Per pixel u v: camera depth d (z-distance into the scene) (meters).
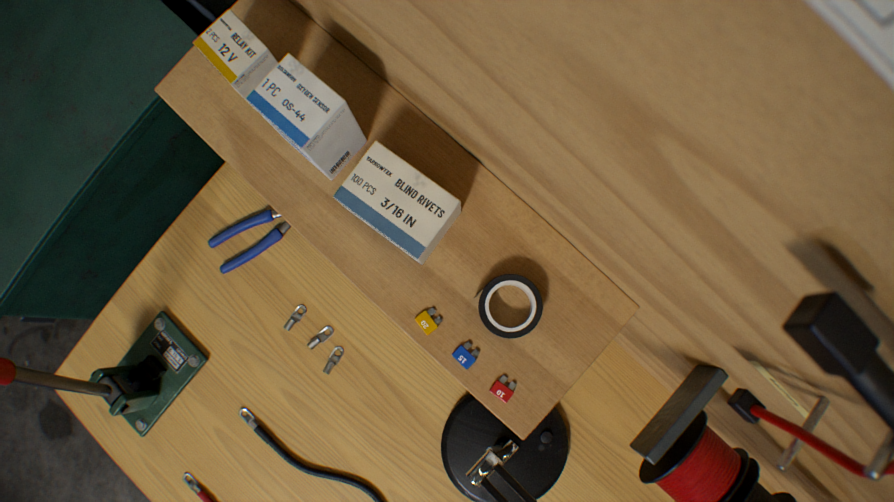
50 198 0.826
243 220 0.859
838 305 0.201
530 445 0.811
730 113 0.210
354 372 0.846
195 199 0.875
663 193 0.318
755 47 0.171
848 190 0.187
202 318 0.858
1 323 1.758
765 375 0.425
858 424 0.344
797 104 0.176
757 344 0.388
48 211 0.824
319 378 0.846
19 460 1.712
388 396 0.842
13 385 1.737
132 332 0.859
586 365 0.559
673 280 0.424
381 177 0.529
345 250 0.574
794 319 0.216
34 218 0.824
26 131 0.838
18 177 0.831
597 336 0.561
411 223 0.525
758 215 0.254
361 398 0.842
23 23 0.858
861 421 0.336
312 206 0.579
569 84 0.297
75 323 1.751
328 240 0.576
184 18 1.839
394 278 0.571
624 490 0.821
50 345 1.746
